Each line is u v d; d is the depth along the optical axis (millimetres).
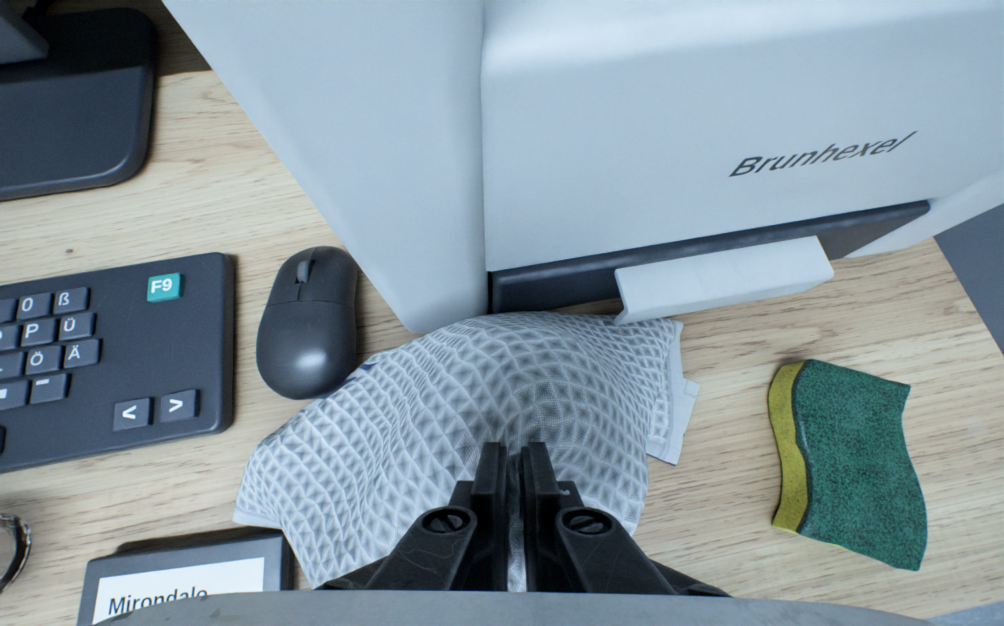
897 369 263
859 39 97
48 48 320
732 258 208
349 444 198
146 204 295
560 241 172
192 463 240
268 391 254
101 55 320
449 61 79
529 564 78
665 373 255
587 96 98
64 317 249
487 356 148
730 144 128
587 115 104
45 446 228
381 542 149
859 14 91
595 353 186
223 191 300
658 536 231
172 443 244
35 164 287
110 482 237
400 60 77
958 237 326
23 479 237
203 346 247
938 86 120
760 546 230
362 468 184
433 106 88
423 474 140
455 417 140
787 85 108
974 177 189
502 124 102
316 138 90
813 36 94
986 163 177
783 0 89
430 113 90
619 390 165
